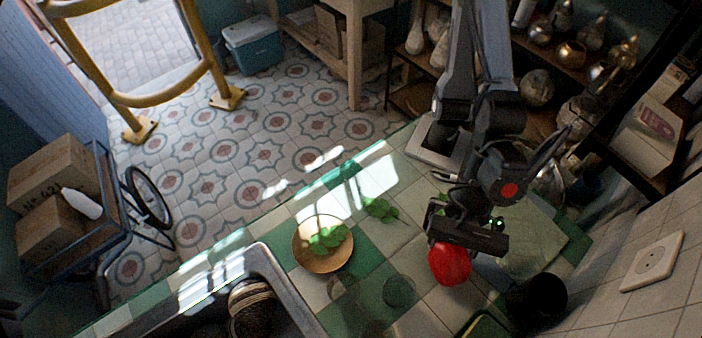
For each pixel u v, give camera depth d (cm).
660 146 41.0
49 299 93.2
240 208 157.5
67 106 141.2
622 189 69.9
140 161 176.4
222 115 198.8
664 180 43.3
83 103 166.2
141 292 51.9
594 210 80.8
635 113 45.5
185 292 52.1
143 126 190.2
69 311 100.9
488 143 38.6
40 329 79.6
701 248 22.5
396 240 59.2
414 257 57.0
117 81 228.3
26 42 115.1
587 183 94.4
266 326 58.0
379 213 61.3
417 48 150.0
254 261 56.3
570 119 110.8
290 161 175.6
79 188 101.5
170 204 158.4
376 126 191.3
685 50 75.5
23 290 81.9
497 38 38.9
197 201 159.8
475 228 42.1
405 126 77.1
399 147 72.9
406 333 48.9
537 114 129.7
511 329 48.3
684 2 45.8
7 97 87.3
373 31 185.2
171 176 169.6
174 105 206.3
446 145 68.5
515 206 62.3
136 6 320.7
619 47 85.9
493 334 44.2
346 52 185.1
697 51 71.8
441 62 140.2
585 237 58.0
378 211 61.5
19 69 102.0
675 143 41.4
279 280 54.3
